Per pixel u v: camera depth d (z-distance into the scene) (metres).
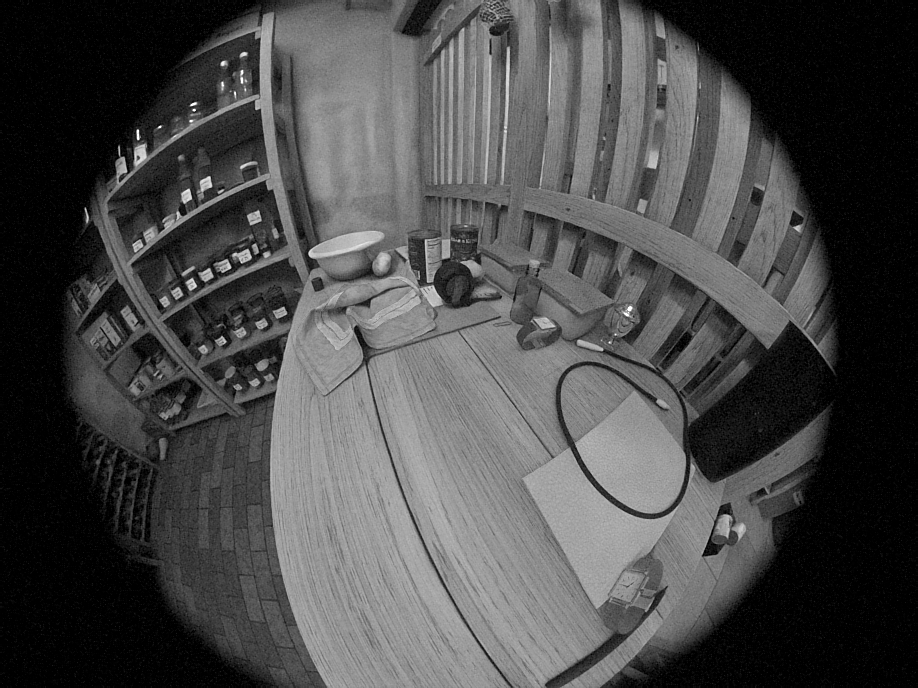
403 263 0.499
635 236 0.217
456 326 0.294
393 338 0.269
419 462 0.161
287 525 0.100
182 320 0.618
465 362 0.249
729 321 0.116
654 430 0.157
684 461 0.117
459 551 0.105
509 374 0.235
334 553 0.093
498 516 0.125
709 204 0.093
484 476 0.151
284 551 0.082
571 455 0.155
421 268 0.360
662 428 0.156
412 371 0.238
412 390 0.218
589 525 0.105
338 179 0.753
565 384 0.222
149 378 0.388
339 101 0.462
